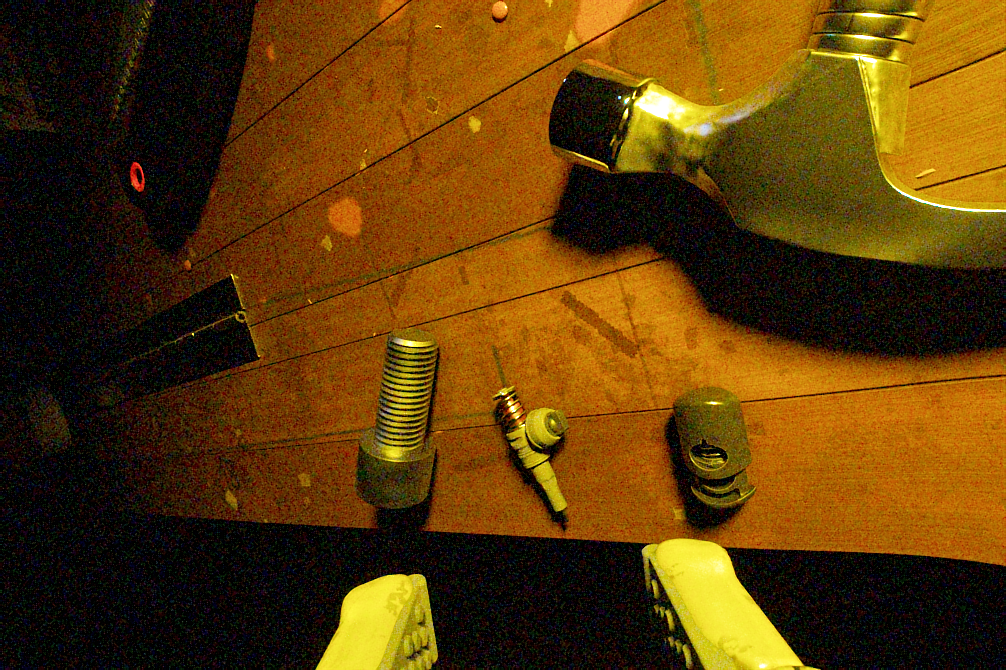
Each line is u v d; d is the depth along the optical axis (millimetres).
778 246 150
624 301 178
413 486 226
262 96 259
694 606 81
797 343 152
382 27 210
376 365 255
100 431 485
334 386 276
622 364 183
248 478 346
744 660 69
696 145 134
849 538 155
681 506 183
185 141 269
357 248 245
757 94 127
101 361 443
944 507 140
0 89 335
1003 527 135
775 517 166
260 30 250
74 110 358
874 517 150
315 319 273
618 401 187
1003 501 134
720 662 70
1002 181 121
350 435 277
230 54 252
